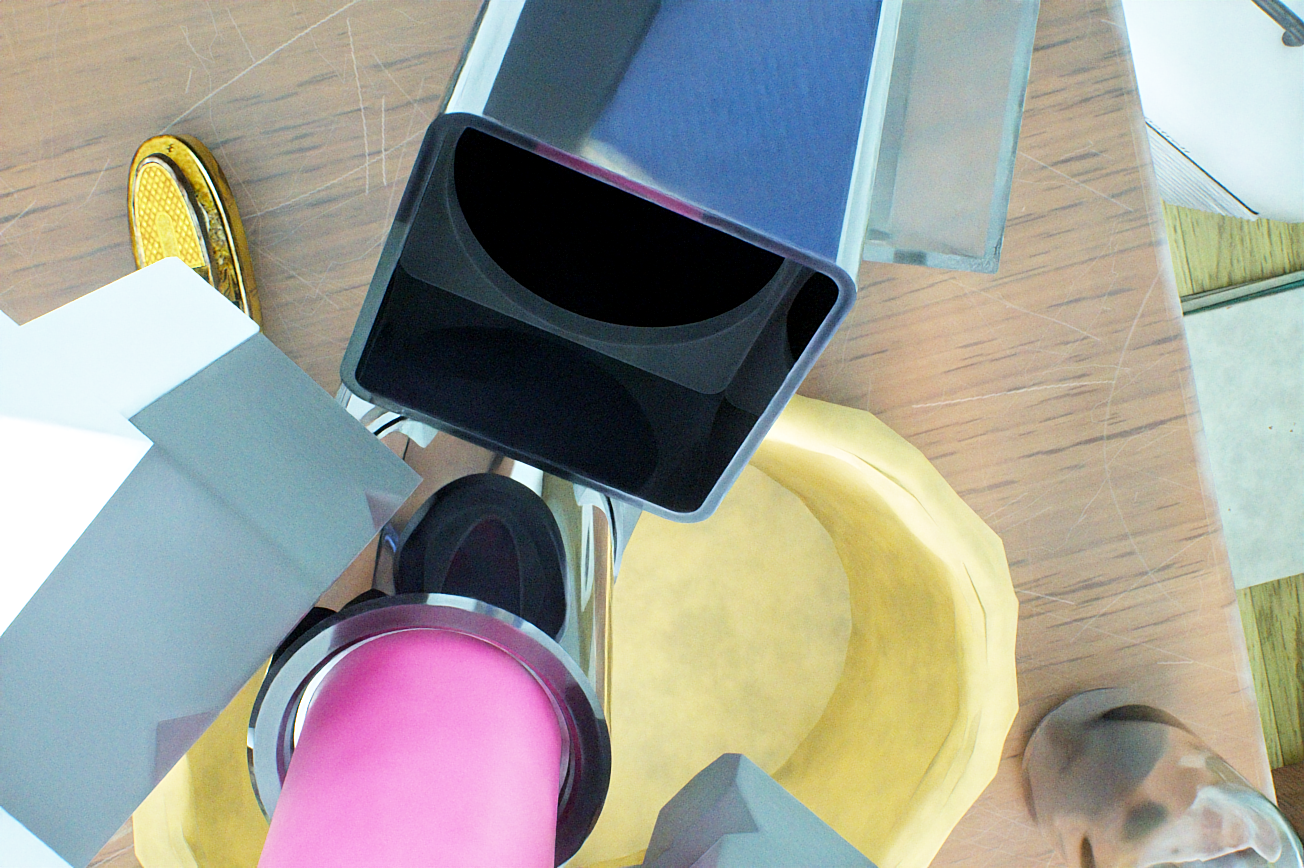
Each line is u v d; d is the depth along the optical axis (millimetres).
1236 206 1117
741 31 92
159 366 72
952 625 373
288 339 390
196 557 68
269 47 378
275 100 380
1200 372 1284
